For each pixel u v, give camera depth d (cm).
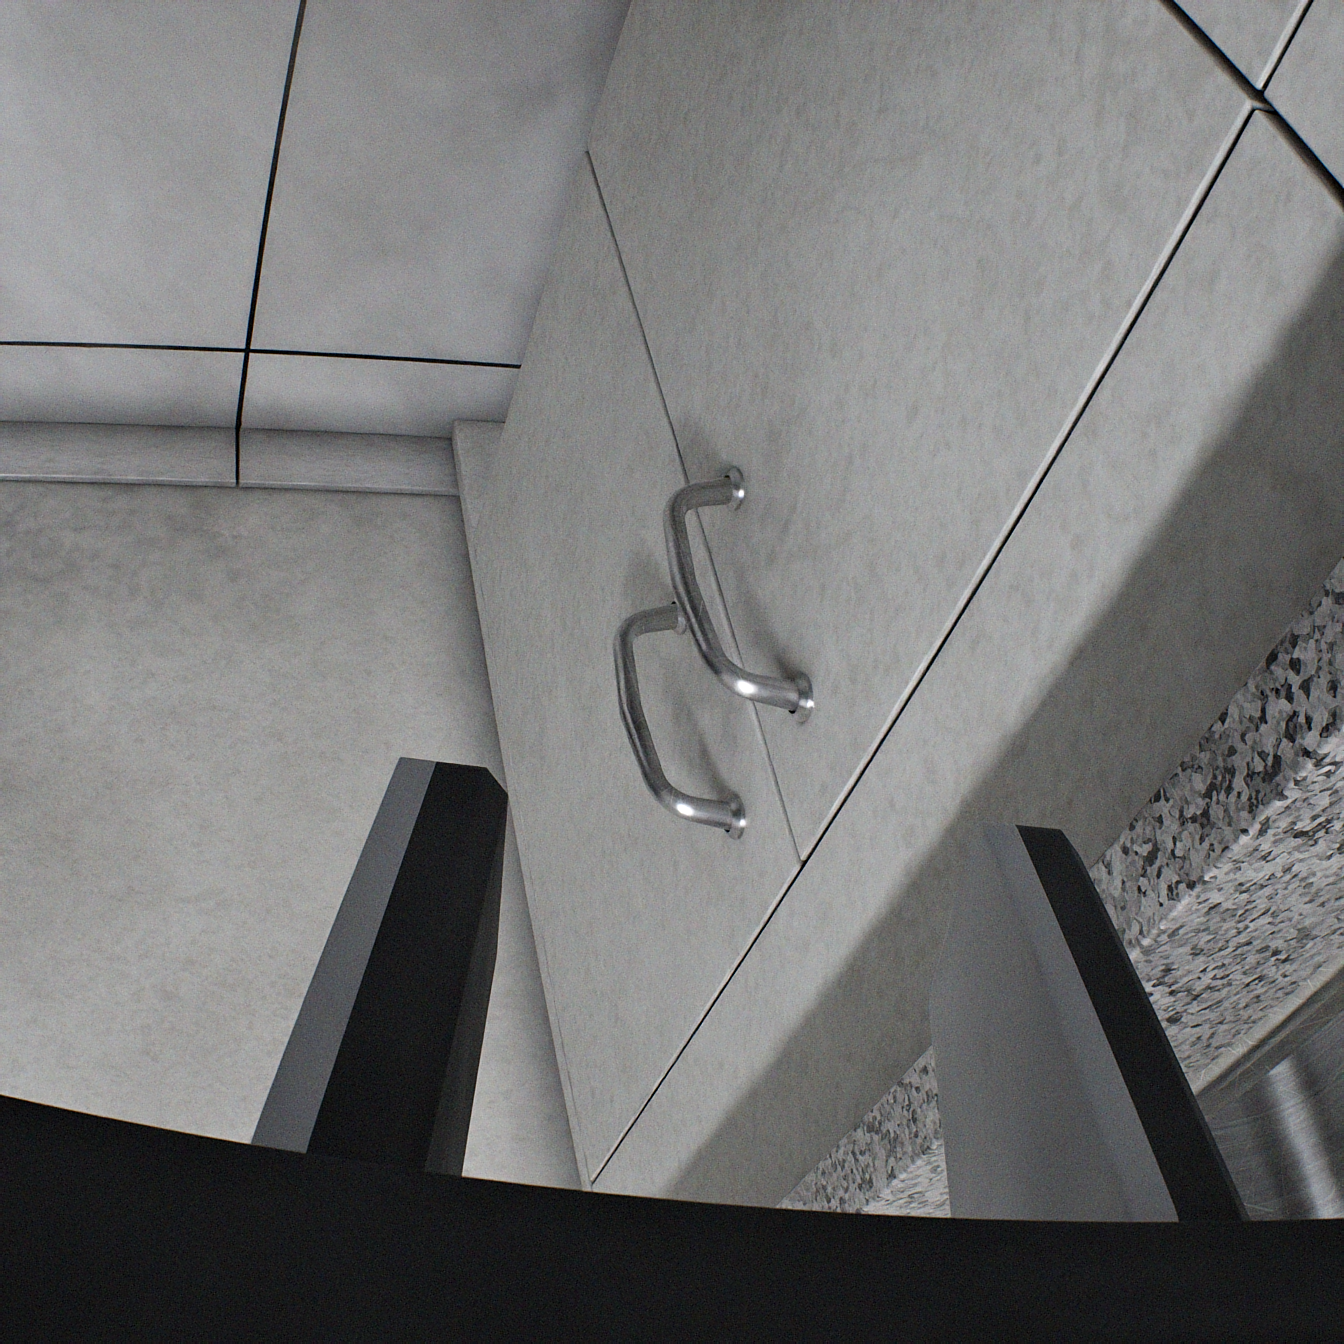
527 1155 98.5
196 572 122.5
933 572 56.2
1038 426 49.6
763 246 71.7
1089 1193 8.4
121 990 97.3
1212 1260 5.9
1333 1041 89.7
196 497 127.8
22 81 100.9
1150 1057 9.2
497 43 108.9
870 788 60.6
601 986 93.2
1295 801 33.0
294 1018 100.1
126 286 118.5
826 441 65.0
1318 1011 45.2
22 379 123.1
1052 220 48.5
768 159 71.2
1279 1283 5.8
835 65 64.2
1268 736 33.2
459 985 9.5
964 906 12.5
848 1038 61.7
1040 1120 9.5
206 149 110.3
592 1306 5.5
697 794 78.6
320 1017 8.6
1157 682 43.4
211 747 112.1
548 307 108.5
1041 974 10.1
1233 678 40.1
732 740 74.3
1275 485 38.5
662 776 73.3
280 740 114.4
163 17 100.1
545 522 107.4
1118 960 10.4
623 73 93.5
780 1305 5.6
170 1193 5.7
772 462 70.4
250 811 109.6
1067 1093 9.1
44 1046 92.8
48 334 120.1
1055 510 48.7
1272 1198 88.4
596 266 97.6
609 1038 91.6
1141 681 44.2
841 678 63.3
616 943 90.6
